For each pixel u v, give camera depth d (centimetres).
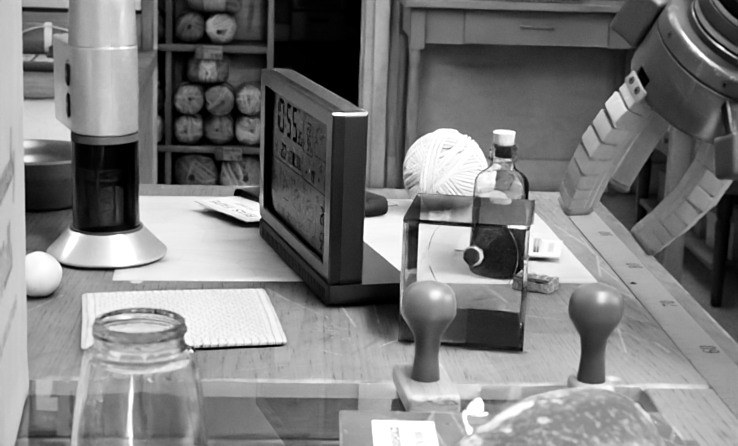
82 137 107.7
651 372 90.3
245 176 452.4
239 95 446.7
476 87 586.3
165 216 124.5
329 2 1013.0
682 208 96.8
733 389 87.6
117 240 108.8
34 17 276.7
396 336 95.4
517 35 529.3
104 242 108.5
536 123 590.9
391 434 73.6
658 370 90.7
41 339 92.3
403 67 575.1
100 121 107.2
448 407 80.4
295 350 92.0
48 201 123.9
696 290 462.5
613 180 102.4
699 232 476.2
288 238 109.4
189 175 450.4
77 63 106.7
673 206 97.2
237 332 93.7
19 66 77.7
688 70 89.3
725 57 89.1
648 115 93.7
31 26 263.9
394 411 76.8
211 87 446.1
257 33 458.0
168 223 122.1
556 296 105.6
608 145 94.8
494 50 583.6
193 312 97.3
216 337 92.6
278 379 86.9
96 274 106.9
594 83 589.0
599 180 97.3
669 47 90.1
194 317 96.3
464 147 125.4
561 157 594.6
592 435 57.6
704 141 91.5
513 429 58.0
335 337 94.7
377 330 96.5
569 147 593.9
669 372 90.4
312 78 880.8
